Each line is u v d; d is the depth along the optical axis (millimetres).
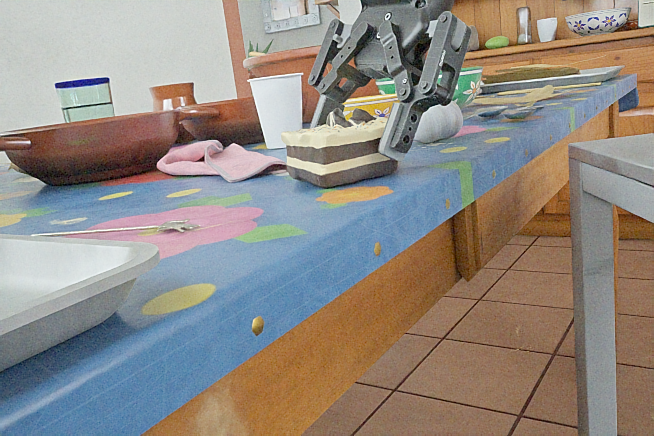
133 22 1727
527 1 2961
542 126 668
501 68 2704
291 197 417
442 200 424
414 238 386
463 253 577
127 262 212
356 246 323
